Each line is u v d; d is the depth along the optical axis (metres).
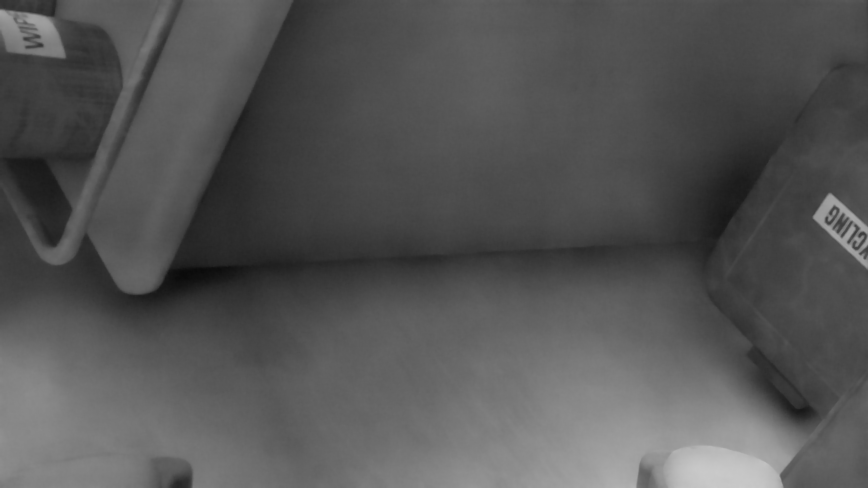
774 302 0.969
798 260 0.955
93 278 0.653
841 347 0.932
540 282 0.943
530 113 0.792
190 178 0.587
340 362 0.719
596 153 0.888
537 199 0.874
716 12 0.868
